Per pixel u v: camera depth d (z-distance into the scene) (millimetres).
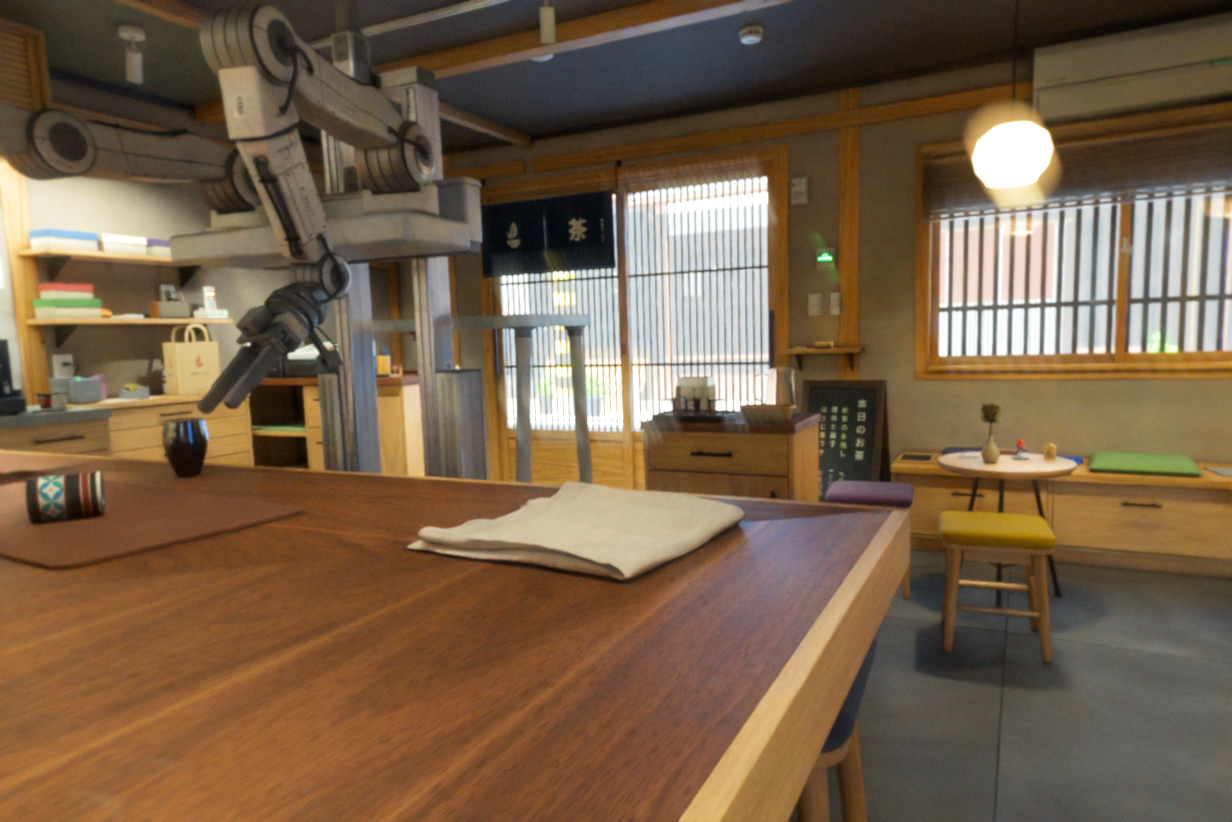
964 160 4000
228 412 4228
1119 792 1918
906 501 3211
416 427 4012
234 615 465
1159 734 2176
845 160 4292
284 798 277
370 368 1674
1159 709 2312
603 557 505
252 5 984
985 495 3769
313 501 787
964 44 3764
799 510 678
